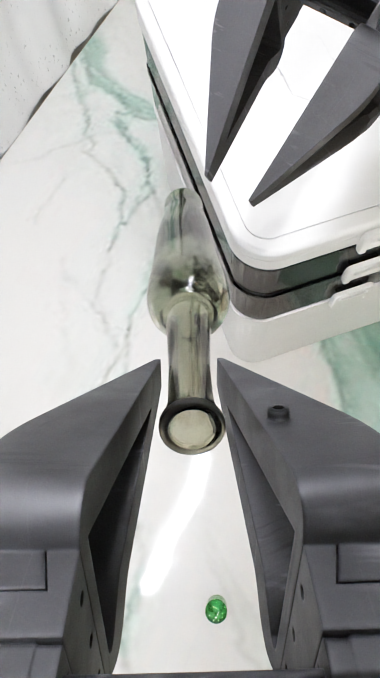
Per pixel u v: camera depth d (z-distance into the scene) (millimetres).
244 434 109
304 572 70
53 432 88
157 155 730
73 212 703
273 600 98
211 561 538
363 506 70
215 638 513
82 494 70
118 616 99
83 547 71
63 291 661
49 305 655
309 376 603
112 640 95
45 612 62
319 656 62
